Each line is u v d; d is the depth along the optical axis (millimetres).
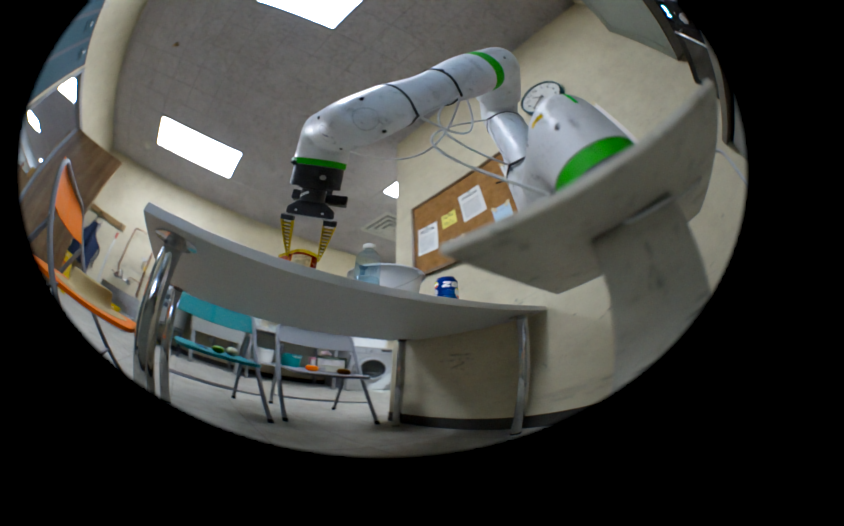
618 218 174
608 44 1040
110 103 2148
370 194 3345
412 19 1826
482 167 1546
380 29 1908
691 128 97
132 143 2801
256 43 1967
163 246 351
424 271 1399
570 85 1253
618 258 162
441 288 699
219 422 214
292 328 1287
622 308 123
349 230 3943
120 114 2411
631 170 133
